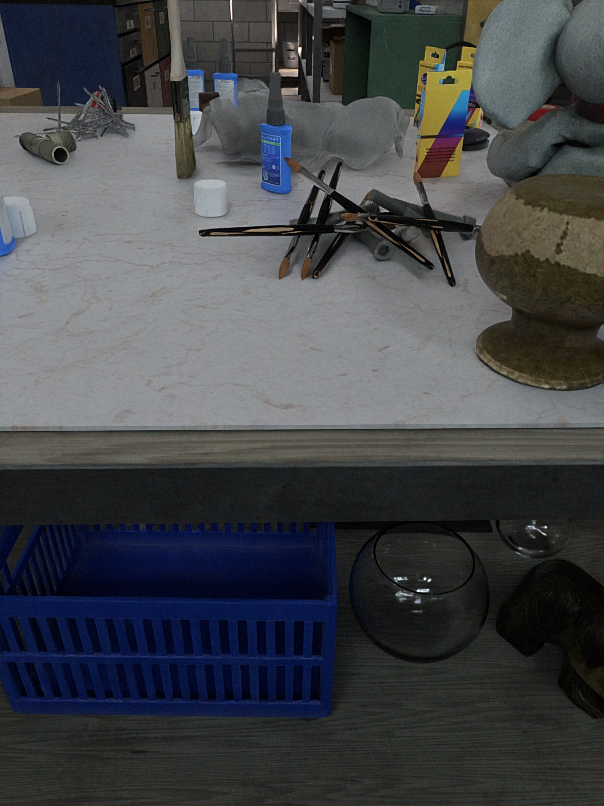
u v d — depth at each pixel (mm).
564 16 486
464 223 519
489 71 518
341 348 387
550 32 491
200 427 319
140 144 856
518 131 987
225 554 1040
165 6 4707
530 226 312
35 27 3513
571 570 849
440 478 309
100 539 1051
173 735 797
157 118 1017
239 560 1029
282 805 731
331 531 787
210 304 437
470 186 700
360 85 3080
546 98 516
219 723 811
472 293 458
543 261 308
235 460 304
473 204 643
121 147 839
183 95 669
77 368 363
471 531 1098
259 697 833
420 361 375
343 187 690
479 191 684
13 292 450
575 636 813
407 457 307
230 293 453
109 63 3617
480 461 307
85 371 361
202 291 455
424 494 314
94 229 564
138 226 573
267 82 7494
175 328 406
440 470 306
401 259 513
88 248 525
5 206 527
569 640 821
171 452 307
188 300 442
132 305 434
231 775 758
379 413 329
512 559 1048
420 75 945
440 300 448
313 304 439
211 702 797
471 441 317
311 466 303
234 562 1026
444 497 315
